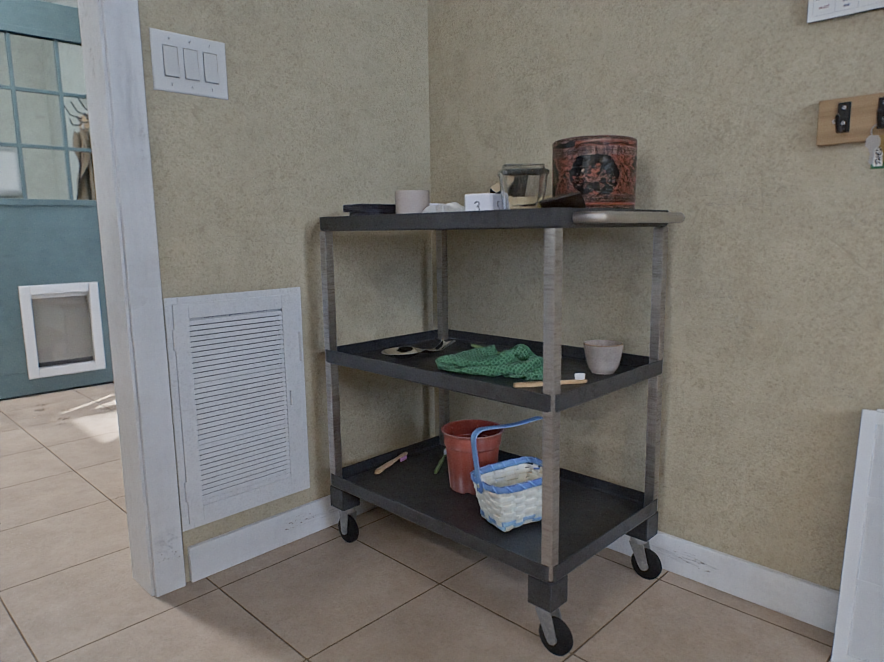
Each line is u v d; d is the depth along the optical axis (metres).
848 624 1.219
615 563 1.615
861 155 1.205
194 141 1.466
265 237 1.618
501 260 1.847
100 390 3.487
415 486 1.692
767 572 1.406
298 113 1.652
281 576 1.576
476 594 1.486
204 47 1.457
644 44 1.473
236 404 1.597
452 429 1.716
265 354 1.642
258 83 1.565
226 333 1.561
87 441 2.628
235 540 1.624
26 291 3.306
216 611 1.434
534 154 1.723
